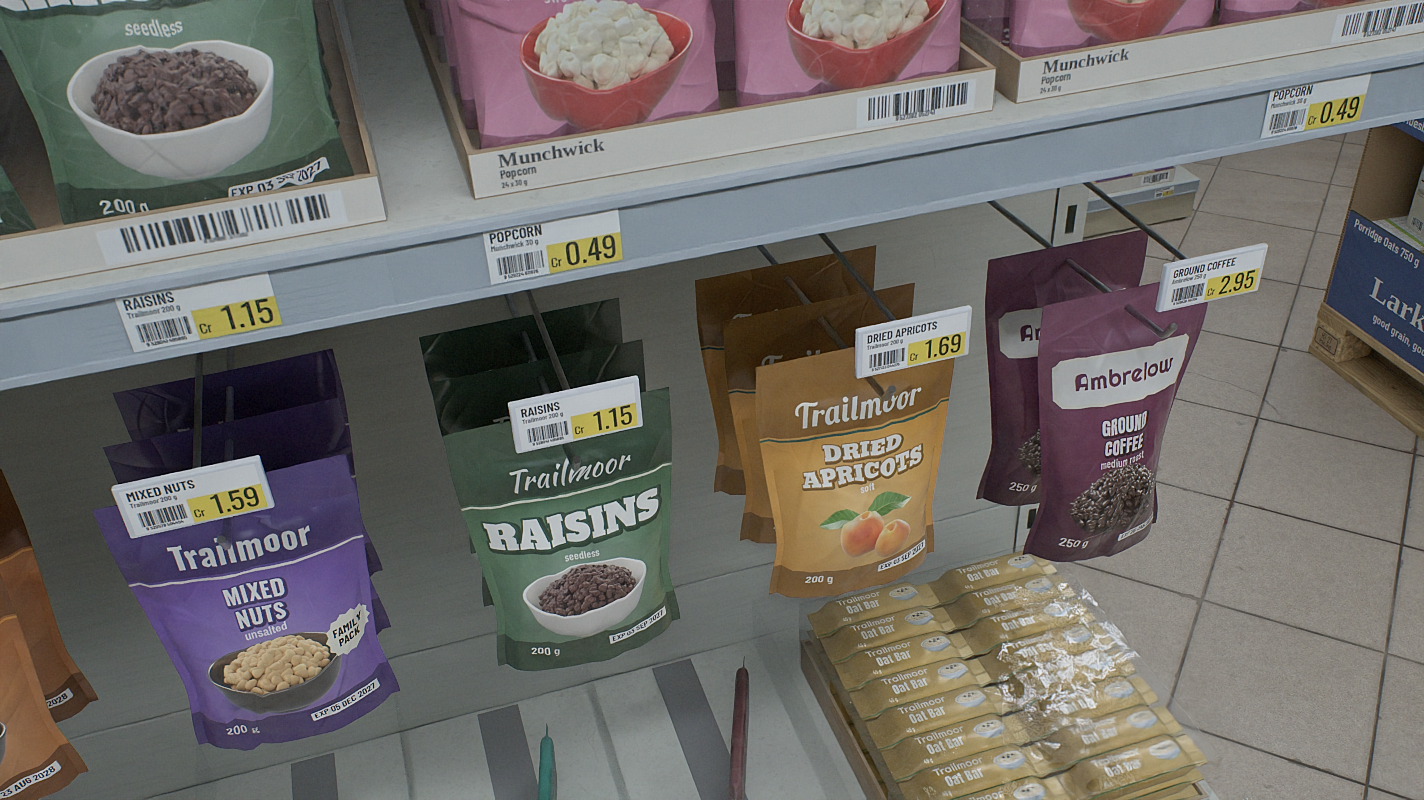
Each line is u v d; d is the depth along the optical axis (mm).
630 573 814
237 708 775
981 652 1182
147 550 720
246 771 1207
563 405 659
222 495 627
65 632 1062
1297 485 2809
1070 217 1169
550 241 586
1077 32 652
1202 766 2216
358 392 1022
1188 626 2484
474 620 1191
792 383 796
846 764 1182
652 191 587
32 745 754
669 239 605
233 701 771
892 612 1218
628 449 783
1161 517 2743
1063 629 1185
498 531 782
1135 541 951
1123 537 934
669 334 1082
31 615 787
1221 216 3818
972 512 1320
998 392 951
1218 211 3843
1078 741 1081
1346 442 2923
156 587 731
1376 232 2924
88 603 1053
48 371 545
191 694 783
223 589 736
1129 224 3757
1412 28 700
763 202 610
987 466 993
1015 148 637
